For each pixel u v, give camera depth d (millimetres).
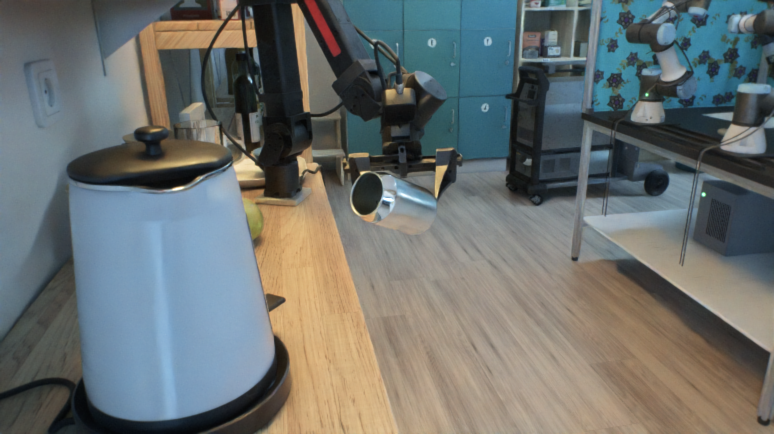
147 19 1078
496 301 2559
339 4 900
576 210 2883
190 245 412
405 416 1842
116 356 423
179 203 394
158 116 1399
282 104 961
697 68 2770
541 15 4620
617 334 2290
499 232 3347
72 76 918
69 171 409
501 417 1832
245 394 466
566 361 2119
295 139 977
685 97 2188
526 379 2019
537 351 2182
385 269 2887
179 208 397
